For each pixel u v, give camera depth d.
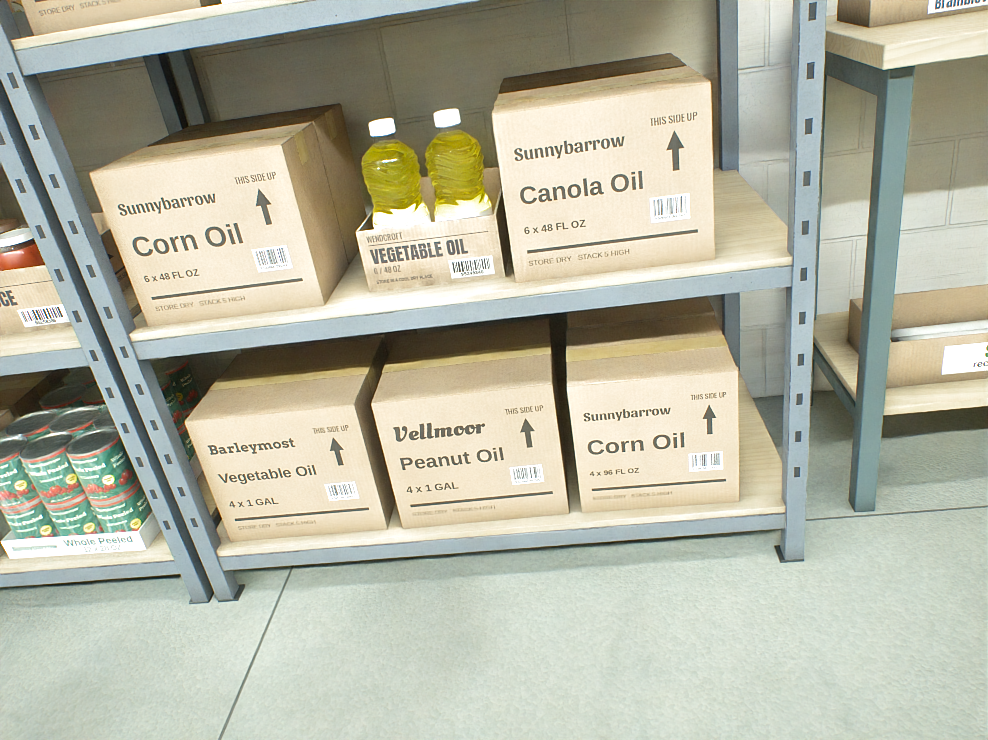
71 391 1.813
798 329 1.268
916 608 1.351
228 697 1.407
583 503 1.502
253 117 1.570
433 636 1.463
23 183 1.235
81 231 1.267
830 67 1.468
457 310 1.295
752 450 1.610
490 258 1.317
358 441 1.465
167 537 1.563
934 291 1.665
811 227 1.189
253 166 1.234
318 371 1.574
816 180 1.156
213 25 1.112
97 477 1.551
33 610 1.707
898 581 1.411
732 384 1.357
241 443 1.484
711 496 1.471
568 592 1.511
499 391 1.397
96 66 1.745
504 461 1.467
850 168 1.745
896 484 1.646
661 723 1.228
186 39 1.123
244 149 1.227
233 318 1.351
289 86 1.739
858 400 1.492
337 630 1.514
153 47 1.131
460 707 1.312
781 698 1.235
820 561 1.483
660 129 1.168
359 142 1.787
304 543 1.560
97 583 1.757
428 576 1.612
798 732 1.179
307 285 1.324
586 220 1.239
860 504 1.576
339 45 1.693
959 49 1.152
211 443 1.489
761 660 1.305
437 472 1.485
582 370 1.426
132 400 1.444
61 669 1.534
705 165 1.188
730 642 1.347
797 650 1.311
